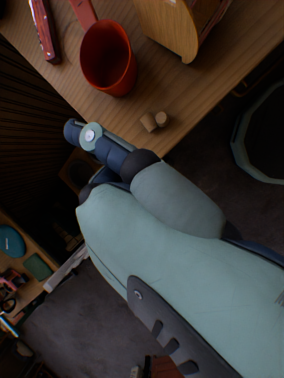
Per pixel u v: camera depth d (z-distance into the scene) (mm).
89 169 937
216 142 957
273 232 1023
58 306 2101
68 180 1014
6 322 1172
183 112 256
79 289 1843
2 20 296
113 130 300
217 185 1034
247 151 722
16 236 739
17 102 547
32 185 1076
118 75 264
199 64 231
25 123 639
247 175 964
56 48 275
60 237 1500
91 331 2054
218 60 223
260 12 197
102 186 56
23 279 789
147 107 269
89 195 55
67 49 278
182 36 186
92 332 2054
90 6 202
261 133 686
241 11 201
